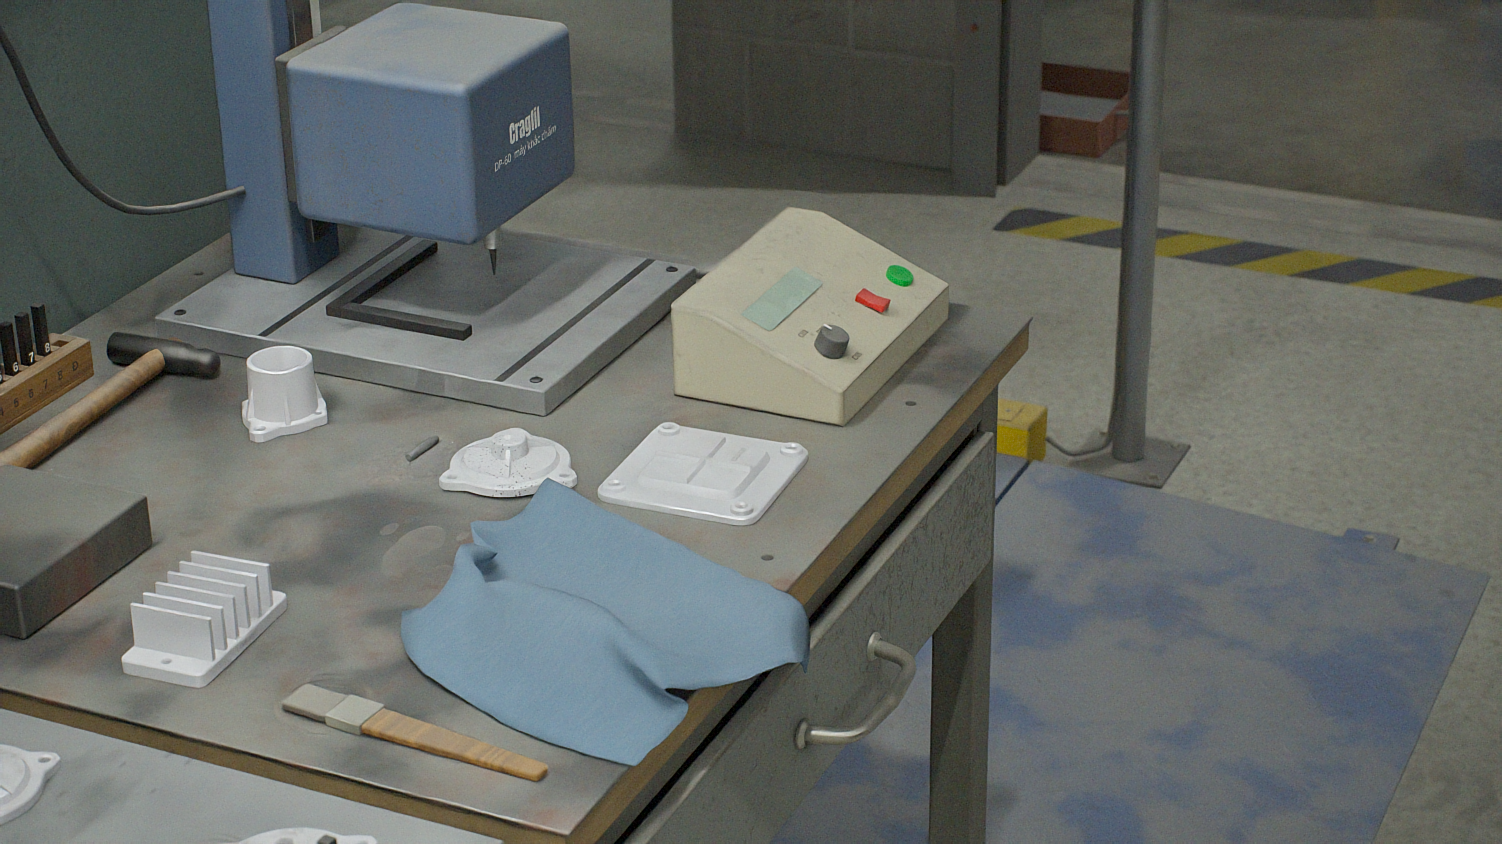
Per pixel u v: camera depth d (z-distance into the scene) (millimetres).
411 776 1618
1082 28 5594
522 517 1872
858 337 2080
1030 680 3264
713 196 4780
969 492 2146
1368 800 3078
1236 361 4141
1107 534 3583
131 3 2241
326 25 5678
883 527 2025
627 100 5234
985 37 4641
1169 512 3644
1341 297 4351
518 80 2088
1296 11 5676
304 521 1907
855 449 1995
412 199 2075
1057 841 2982
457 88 2021
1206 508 3658
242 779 1617
